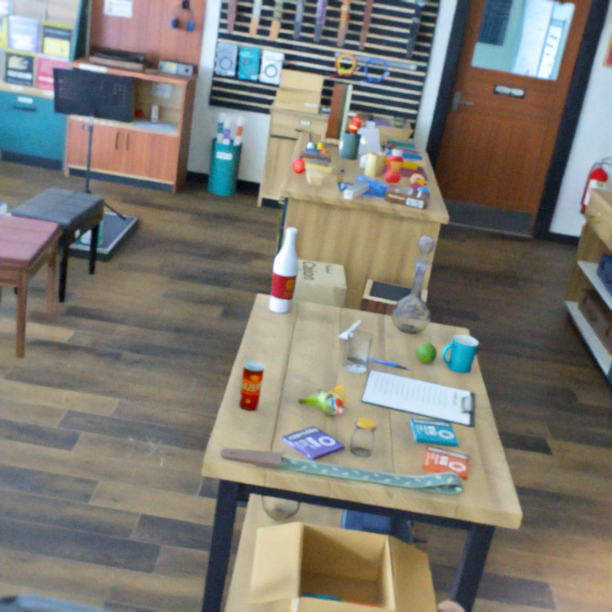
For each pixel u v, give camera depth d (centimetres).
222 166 732.6
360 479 209.5
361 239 452.5
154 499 328.7
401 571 250.4
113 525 310.6
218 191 741.1
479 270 657.6
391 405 247.9
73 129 707.4
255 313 296.6
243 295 535.9
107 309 484.8
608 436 435.1
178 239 616.3
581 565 331.5
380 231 450.3
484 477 220.1
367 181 478.1
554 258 719.8
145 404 393.7
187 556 301.2
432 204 462.0
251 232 658.0
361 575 269.4
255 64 721.1
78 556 292.6
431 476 213.3
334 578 268.3
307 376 257.9
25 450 345.5
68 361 420.7
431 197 476.5
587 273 553.8
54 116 714.9
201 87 740.1
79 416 375.5
